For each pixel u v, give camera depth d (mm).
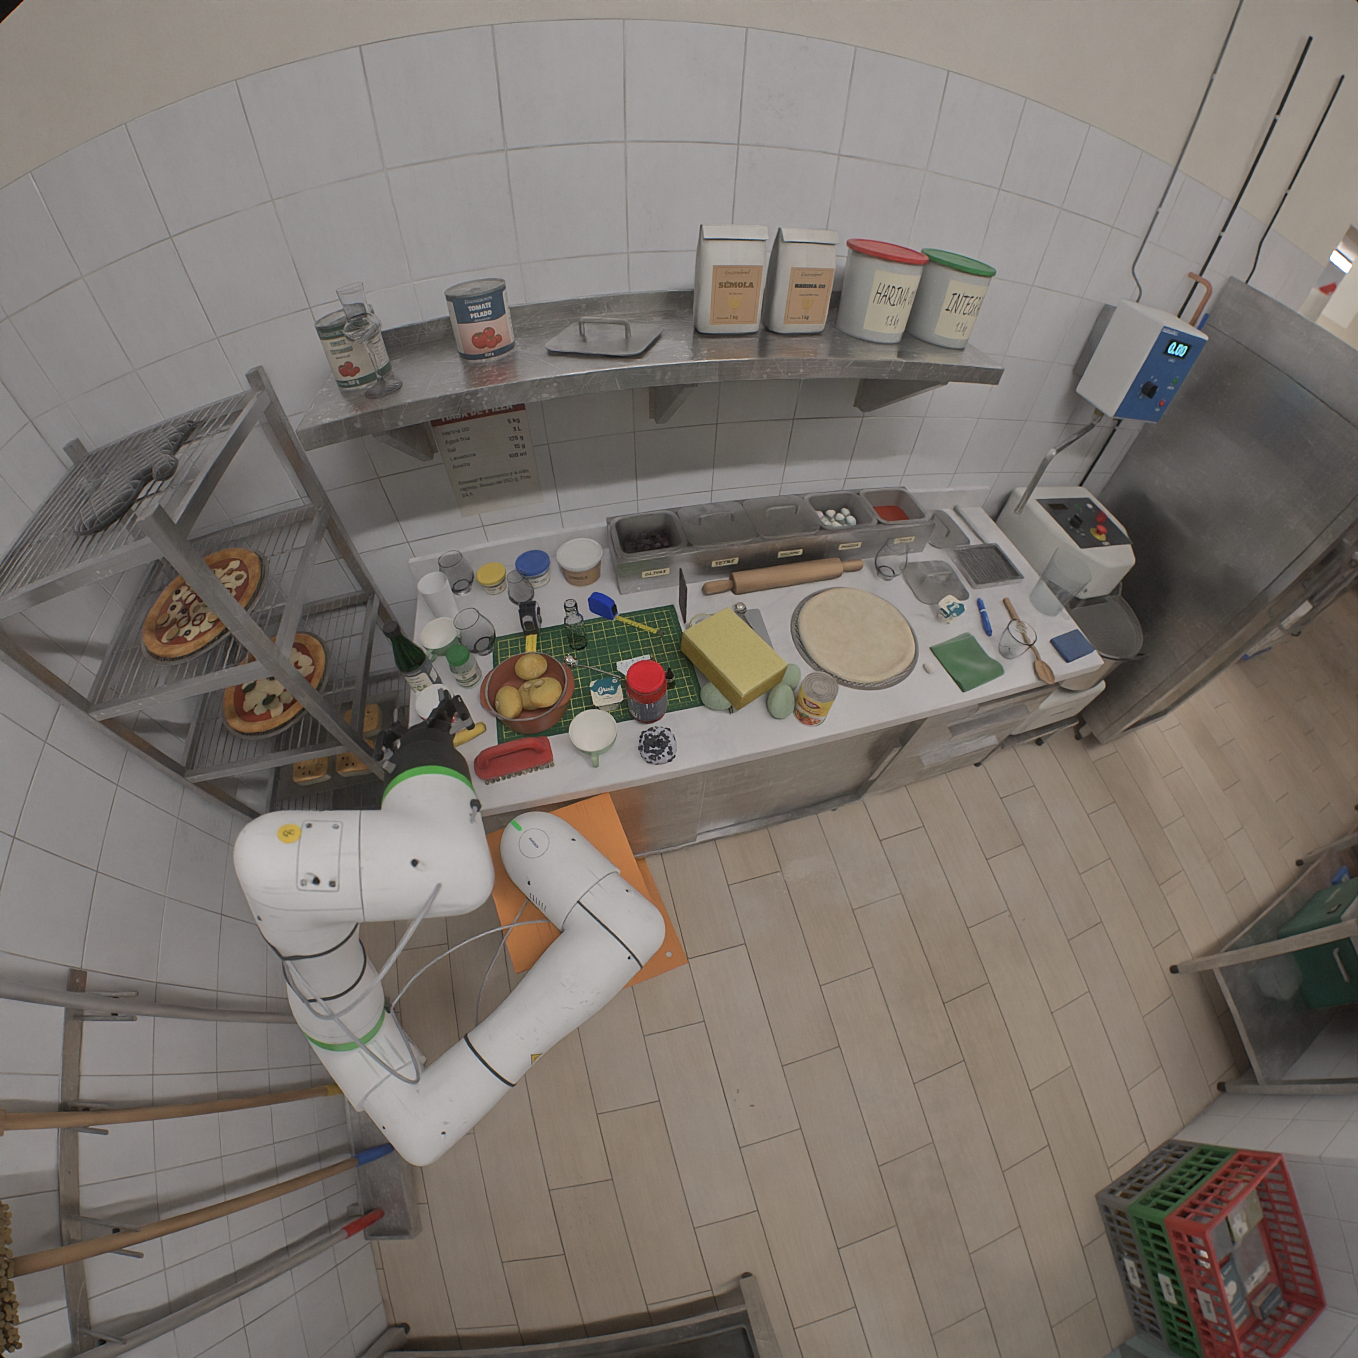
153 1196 510
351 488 1036
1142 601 1614
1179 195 740
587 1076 1382
